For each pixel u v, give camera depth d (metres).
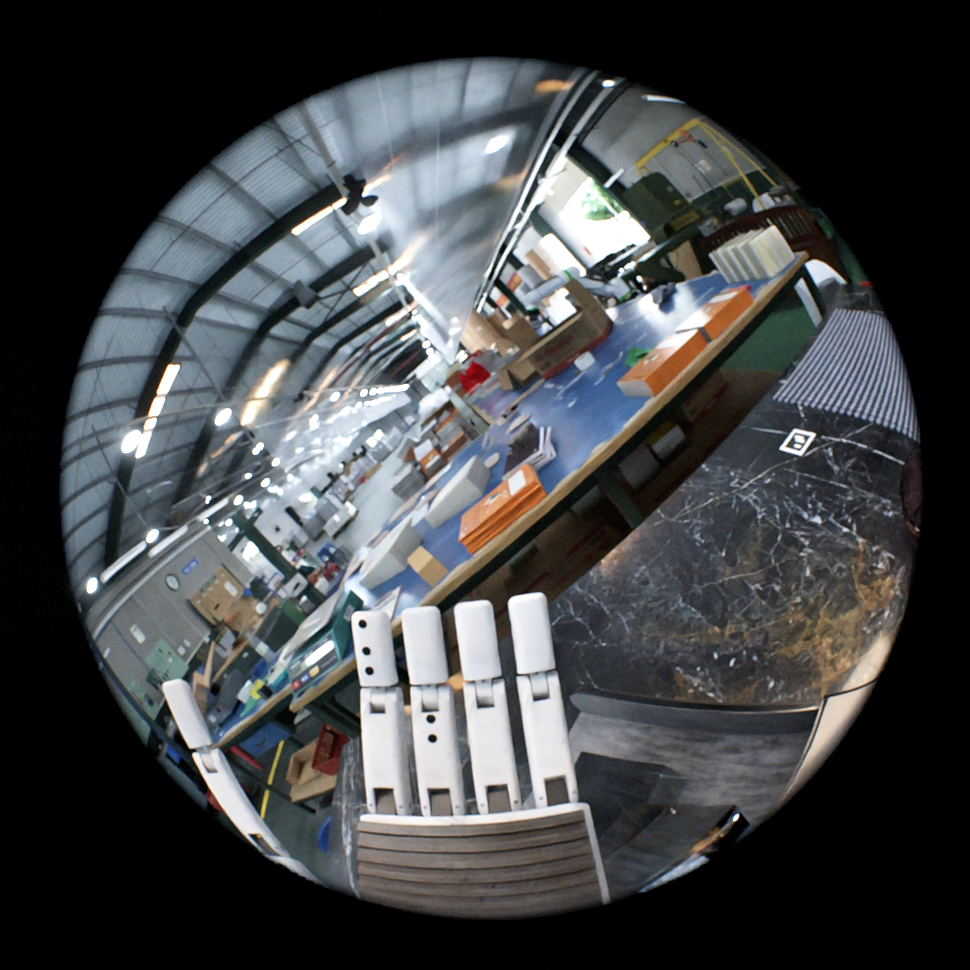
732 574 0.371
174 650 4.405
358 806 0.441
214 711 1.469
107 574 2.756
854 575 0.232
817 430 0.393
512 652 0.553
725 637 0.320
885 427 0.272
